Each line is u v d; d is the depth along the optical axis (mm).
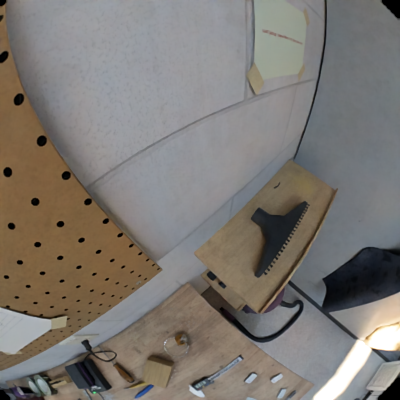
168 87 115
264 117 247
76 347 289
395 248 311
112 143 113
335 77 280
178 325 455
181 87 122
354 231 497
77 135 90
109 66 76
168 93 118
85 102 81
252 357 358
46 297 104
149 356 384
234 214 438
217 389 293
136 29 67
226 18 92
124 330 441
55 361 252
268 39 134
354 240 511
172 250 302
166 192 193
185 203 236
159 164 160
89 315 180
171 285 451
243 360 356
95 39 57
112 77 82
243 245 388
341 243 586
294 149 537
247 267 355
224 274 352
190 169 199
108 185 133
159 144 146
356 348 593
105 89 85
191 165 196
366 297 384
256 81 171
